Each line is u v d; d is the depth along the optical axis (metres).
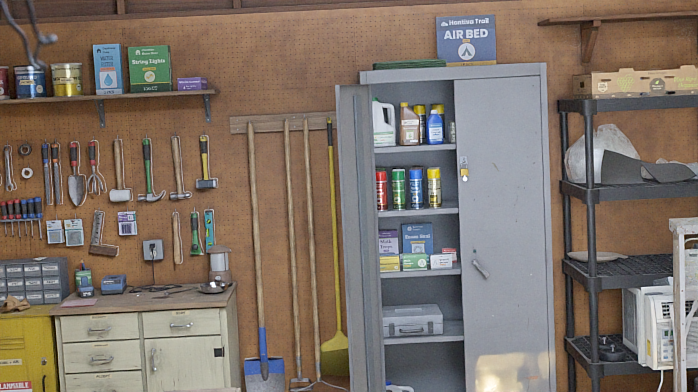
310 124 5.468
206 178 5.449
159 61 5.316
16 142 5.466
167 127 5.474
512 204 5.100
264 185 5.609
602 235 5.577
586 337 5.607
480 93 5.044
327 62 5.458
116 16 5.418
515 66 5.035
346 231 4.676
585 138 4.937
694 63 5.497
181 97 5.460
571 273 5.340
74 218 5.511
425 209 5.150
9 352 5.119
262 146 5.494
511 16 5.454
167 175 5.499
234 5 5.424
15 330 5.109
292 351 5.701
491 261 5.126
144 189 5.504
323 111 5.483
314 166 5.510
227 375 5.100
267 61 5.451
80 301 5.159
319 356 5.378
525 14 5.454
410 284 5.565
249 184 5.512
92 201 5.504
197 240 5.489
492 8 5.448
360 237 4.894
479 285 5.136
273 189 5.518
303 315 5.587
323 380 5.624
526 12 5.454
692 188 4.949
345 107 4.740
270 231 5.539
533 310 5.154
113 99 5.454
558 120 5.512
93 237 5.494
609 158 5.195
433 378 5.617
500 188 5.091
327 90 5.472
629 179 5.134
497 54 5.472
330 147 5.436
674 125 5.527
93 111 5.458
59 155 5.477
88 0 5.494
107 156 5.483
